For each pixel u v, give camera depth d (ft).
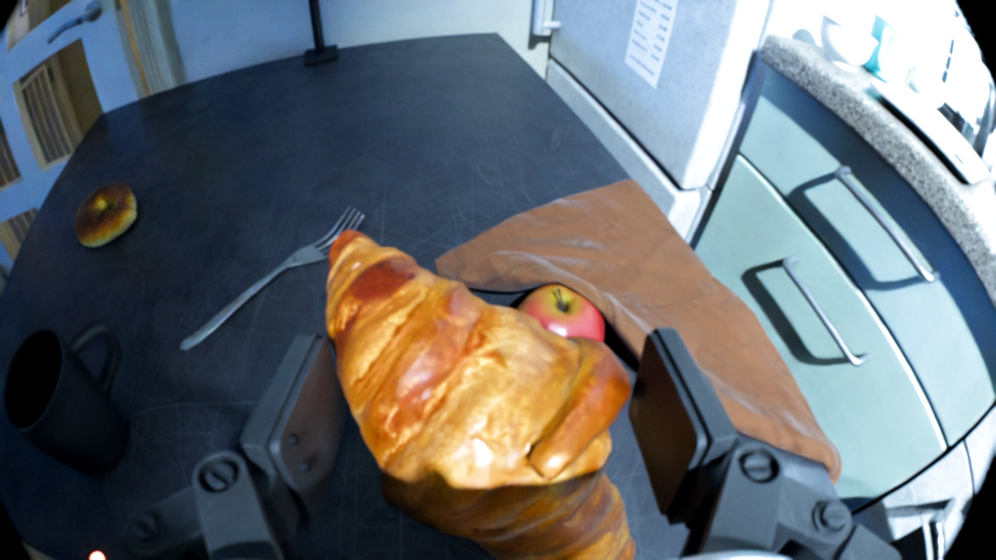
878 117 1.002
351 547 0.733
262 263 1.216
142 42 2.175
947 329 0.863
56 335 0.637
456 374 0.346
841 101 1.139
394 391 0.338
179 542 0.191
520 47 3.219
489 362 0.349
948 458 0.768
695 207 2.197
